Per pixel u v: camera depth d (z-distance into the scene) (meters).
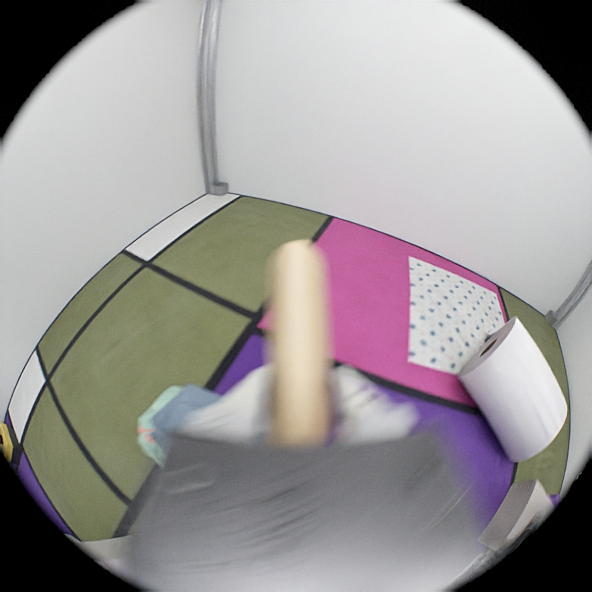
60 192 0.209
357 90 0.318
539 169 0.199
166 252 0.439
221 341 0.307
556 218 0.229
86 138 0.202
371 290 0.399
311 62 0.293
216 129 0.509
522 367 0.160
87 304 0.319
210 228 0.509
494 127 0.219
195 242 0.467
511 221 0.335
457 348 0.317
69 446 0.132
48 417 0.141
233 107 0.440
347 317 0.353
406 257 0.484
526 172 0.232
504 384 0.174
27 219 0.146
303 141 0.463
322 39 0.233
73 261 0.305
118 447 0.171
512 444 0.142
